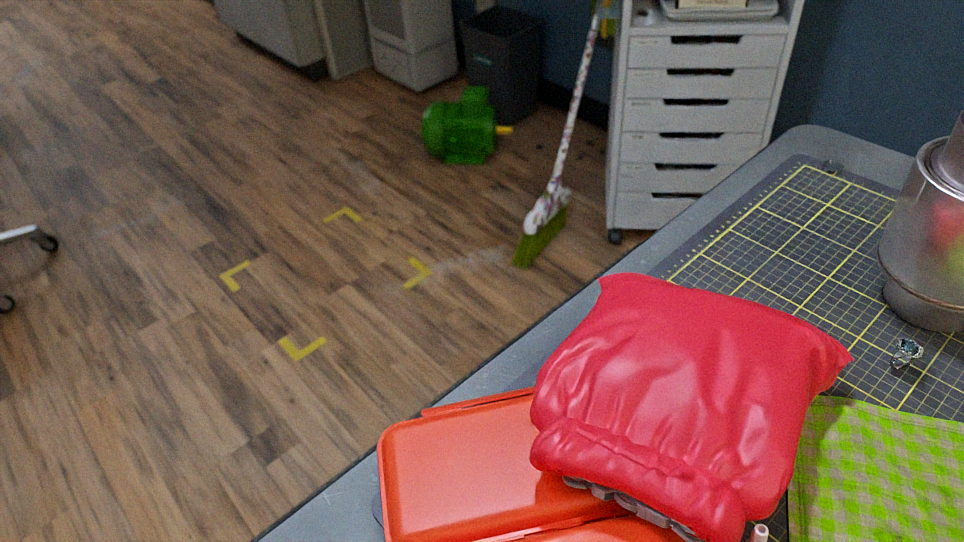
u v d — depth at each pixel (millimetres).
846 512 426
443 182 2324
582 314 582
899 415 479
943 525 418
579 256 1981
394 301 1892
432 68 2810
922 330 538
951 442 460
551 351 549
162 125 2792
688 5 1584
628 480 382
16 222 2328
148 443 1586
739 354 427
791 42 1539
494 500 429
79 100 3032
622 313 469
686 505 364
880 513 421
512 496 431
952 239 471
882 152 733
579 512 427
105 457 1565
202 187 2411
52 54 3471
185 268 2070
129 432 1615
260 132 2686
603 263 1950
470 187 2289
